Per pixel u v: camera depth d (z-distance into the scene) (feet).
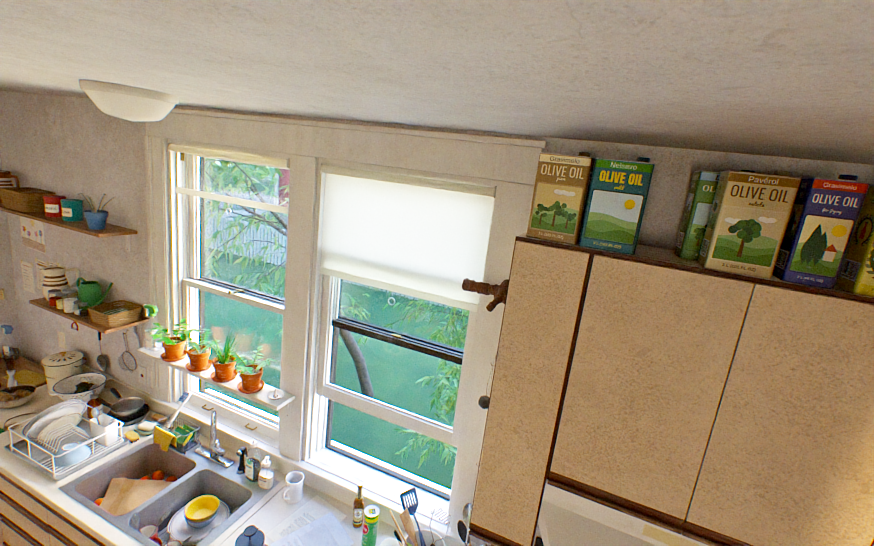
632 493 3.965
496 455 4.464
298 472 6.851
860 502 3.282
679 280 3.531
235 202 6.882
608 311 3.792
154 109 5.037
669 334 3.626
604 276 3.759
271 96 4.082
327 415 7.423
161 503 6.559
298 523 6.357
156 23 1.854
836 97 1.723
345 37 1.714
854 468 3.263
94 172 8.125
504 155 4.940
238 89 3.846
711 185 3.770
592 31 1.312
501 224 5.094
